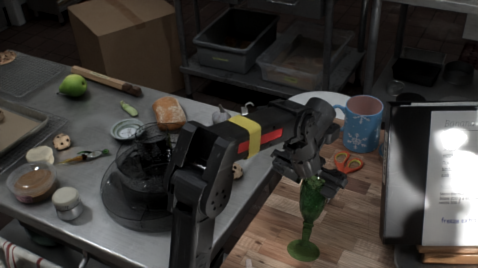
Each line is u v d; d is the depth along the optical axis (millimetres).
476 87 2799
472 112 1008
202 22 4161
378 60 3563
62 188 1267
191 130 764
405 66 2945
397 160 1046
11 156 1442
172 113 1530
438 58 2986
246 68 3018
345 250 1142
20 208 1308
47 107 1663
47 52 3885
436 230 1082
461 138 1024
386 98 2758
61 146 1476
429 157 1038
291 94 2850
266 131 836
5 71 1819
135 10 3143
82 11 3168
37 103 1685
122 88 1697
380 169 1343
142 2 3232
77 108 1651
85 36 3112
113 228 1240
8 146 1436
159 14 3082
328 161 1378
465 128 1018
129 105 1650
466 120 1013
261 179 1351
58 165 1433
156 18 3043
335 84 2908
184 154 765
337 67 3051
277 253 1145
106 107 1647
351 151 1405
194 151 795
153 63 3178
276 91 2886
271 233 1191
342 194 1278
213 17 4226
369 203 1250
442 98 2646
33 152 1429
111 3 3241
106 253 1190
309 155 999
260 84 2945
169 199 780
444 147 1031
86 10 3177
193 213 755
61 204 1234
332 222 1208
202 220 824
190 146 798
